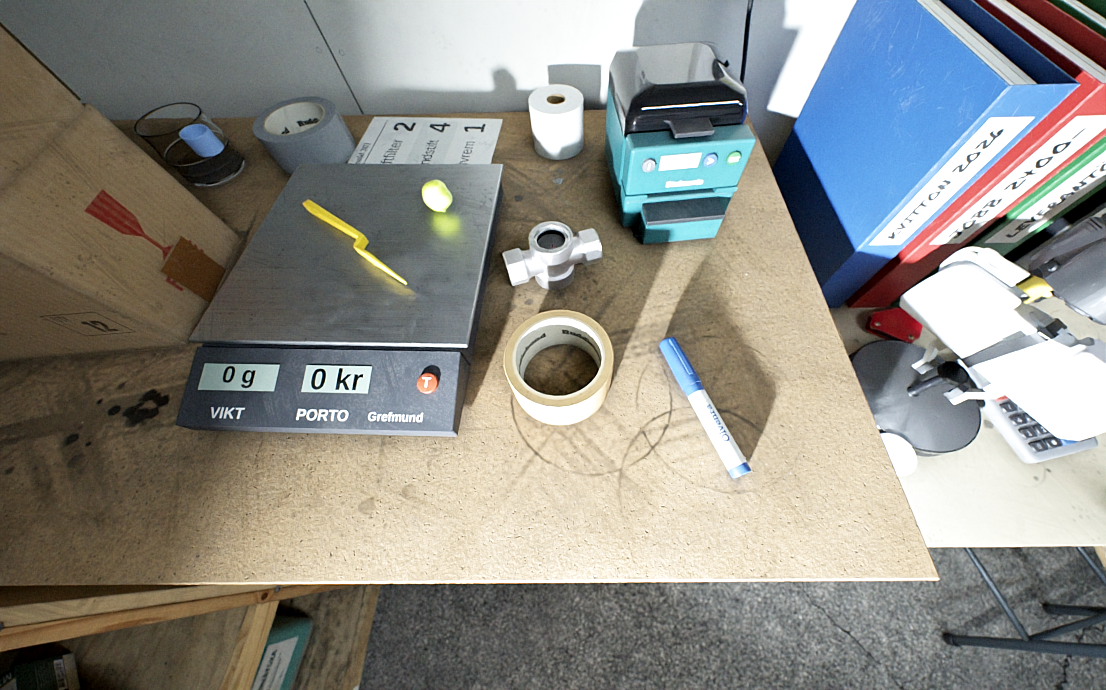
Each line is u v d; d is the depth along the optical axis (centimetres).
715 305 39.2
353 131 55.9
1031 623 96.8
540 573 27.6
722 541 28.4
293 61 53.1
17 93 26.9
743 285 40.4
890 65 40.1
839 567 27.4
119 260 32.4
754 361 35.9
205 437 33.1
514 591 102.1
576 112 47.3
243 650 59.0
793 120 61.0
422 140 54.4
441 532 29.0
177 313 36.9
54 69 53.8
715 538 28.5
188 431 33.4
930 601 99.5
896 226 42.0
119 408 34.5
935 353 43.8
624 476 30.8
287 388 31.9
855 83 45.2
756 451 31.7
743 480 30.5
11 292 28.9
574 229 45.0
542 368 35.9
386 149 53.5
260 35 50.4
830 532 28.6
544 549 28.3
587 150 52.7
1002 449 46.0
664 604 100.1
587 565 27.8
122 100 57.6
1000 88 29.7
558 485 30.6
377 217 40.2
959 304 39.8
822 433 32.3
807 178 54.9
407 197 41.7
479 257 37.1
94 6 47.6
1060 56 31.4
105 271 31.4
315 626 90.9
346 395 31.7
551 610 99.8
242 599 58.9
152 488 31.0
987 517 42.3
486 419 33.5
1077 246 32.4
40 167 27.9
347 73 54.5
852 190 45.9
